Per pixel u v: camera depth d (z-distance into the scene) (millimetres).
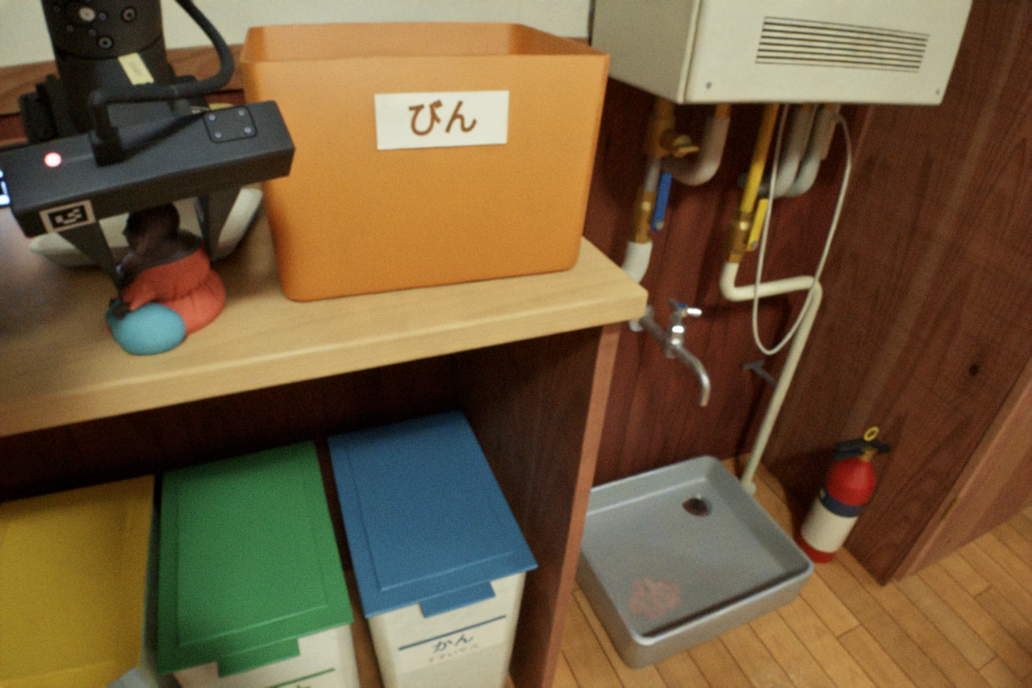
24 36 582
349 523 793
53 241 480
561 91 415
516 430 794
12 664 583
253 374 391
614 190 976
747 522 1325
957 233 974
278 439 990
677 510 1360
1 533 730
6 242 513
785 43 650
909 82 756
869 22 679
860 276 1180
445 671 841
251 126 276
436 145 407
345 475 864
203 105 377
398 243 440
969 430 1008
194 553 732
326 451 1042
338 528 1156
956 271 988
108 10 252
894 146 1055
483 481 867
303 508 804
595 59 410
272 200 396
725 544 1285
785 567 1229
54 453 847
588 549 1262
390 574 727
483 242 463
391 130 392
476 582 730
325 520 795
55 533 735
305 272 429
